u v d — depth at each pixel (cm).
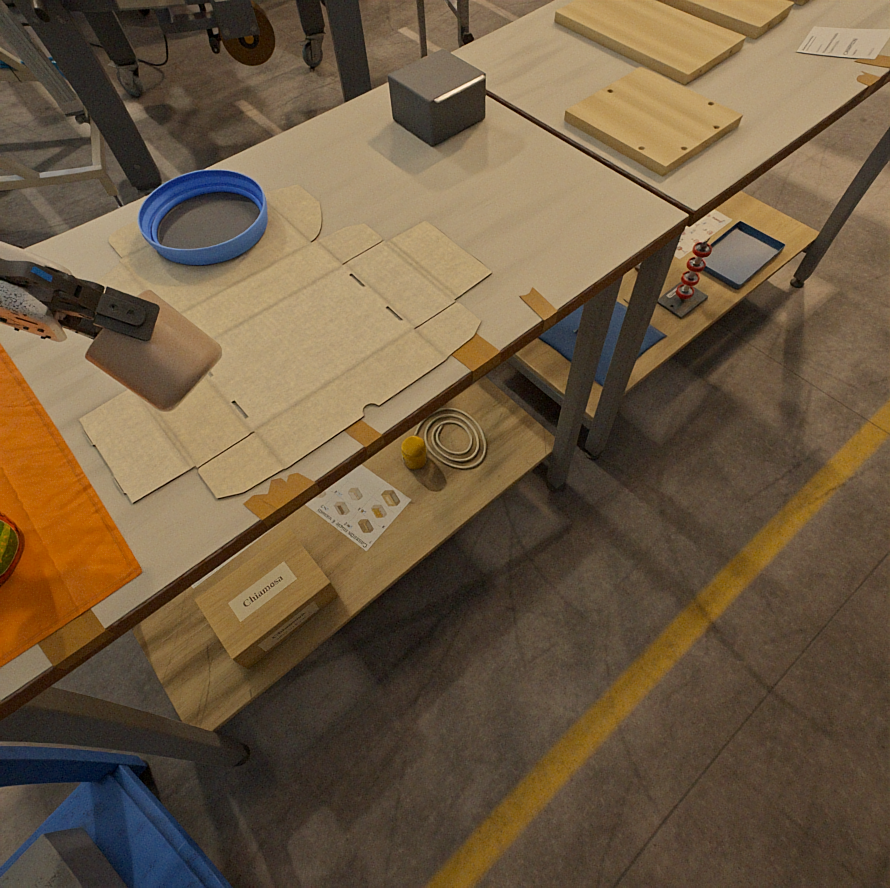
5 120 260.9
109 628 59.5
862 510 157.7
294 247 87.3
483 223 89.4
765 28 112.9
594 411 154.9
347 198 93.4
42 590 61.4
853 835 123.0
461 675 138.9
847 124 244.7
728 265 181.0
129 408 72.9
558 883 118.7
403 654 141.7
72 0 178.8
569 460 150.2
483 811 124.9
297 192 94.0
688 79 106.2
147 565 62.5
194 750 107.6
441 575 151.4
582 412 131.9
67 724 75.1
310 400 72.7
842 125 244.7
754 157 95.4
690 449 168.7
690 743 130.4
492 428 153.1
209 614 120.6
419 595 148.9
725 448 168.6
